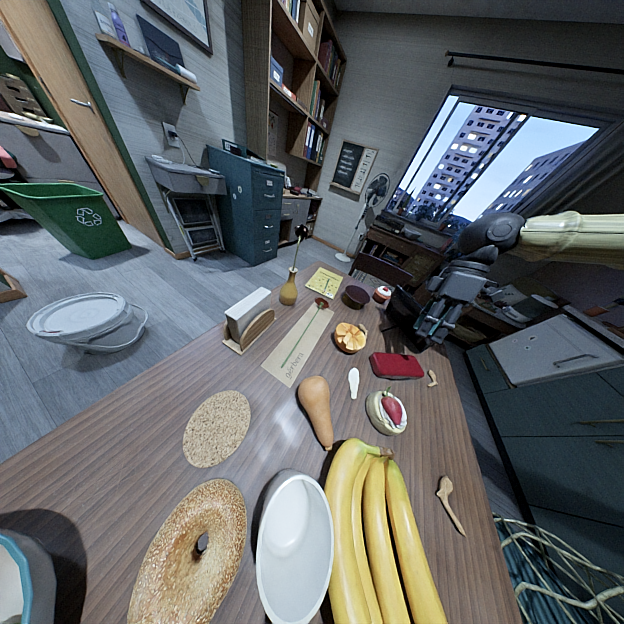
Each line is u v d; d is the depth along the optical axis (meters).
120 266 1.302
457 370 1.466
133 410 0.230
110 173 1.312
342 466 0.208
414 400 0.365
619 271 1.234
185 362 0.295
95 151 1.238
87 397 0.698
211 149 1.266
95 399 0.700
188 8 0.889
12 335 0.785
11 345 0.756
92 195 1.136
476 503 0.257
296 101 1.504
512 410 1.017
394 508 0.200
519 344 1.181
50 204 0.989
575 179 1.346
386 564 0.169
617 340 0.798
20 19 0.847
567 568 0.614
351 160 2.183
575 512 0.661
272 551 0.174
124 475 0.188
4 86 1.155
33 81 1.157
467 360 1.571
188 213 1.395
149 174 1.105
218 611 0.148
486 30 1.280
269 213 1.588
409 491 0.246
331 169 2.373
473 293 0.278
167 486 0.190
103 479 0.182
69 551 0.149
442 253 1.944
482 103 1.497
